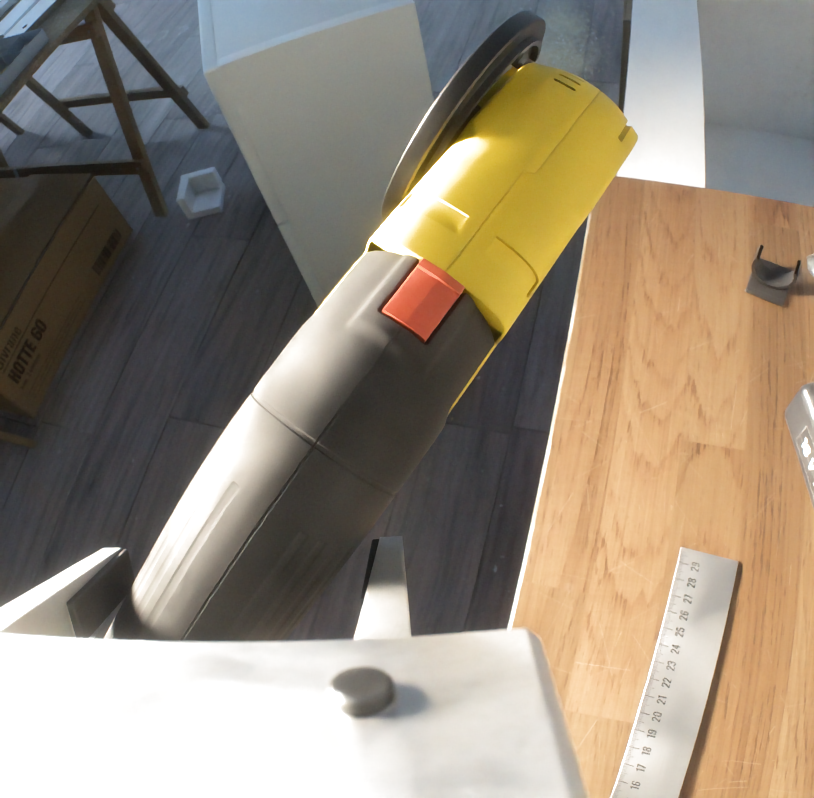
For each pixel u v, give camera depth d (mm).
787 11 819
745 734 319
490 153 147
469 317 139
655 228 483
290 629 146
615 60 1931
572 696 348
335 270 1443
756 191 976
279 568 130
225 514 129
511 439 1406
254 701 57
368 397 130
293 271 1723
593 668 353
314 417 128
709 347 431
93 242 1767
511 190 145
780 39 867
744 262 457
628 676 348
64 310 1708
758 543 367
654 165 560
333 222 1318
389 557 146
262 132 1084
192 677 62
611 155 156
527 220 144
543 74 159
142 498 1491
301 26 962
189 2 2637
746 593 355
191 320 1710
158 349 1686
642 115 594
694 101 595
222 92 990
